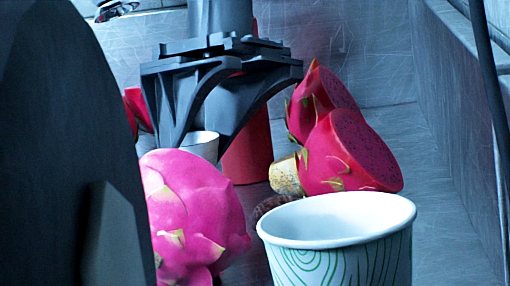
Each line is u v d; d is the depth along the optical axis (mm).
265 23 1274
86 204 188
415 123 1178
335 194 556
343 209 557
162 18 1279
